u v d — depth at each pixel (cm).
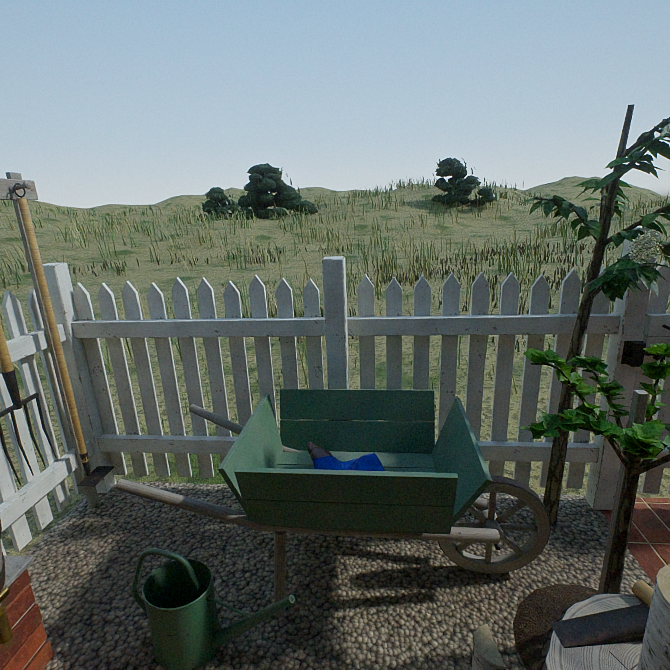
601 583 120.5
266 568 156.5
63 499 183.2
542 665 76.8
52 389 177.8
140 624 137.0
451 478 110.7
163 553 121.3
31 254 154.5
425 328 165.1
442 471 144.0
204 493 199.8
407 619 135.1
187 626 118.6
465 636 129.1
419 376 175.6
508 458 177.8
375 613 137.5
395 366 175.4
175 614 116.6
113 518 185.7
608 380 165.3
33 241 153.6
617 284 124.7
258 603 142.7
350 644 128.1
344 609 139.3
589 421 98.7
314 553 162.4
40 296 164.1
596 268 138.8
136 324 177.0
